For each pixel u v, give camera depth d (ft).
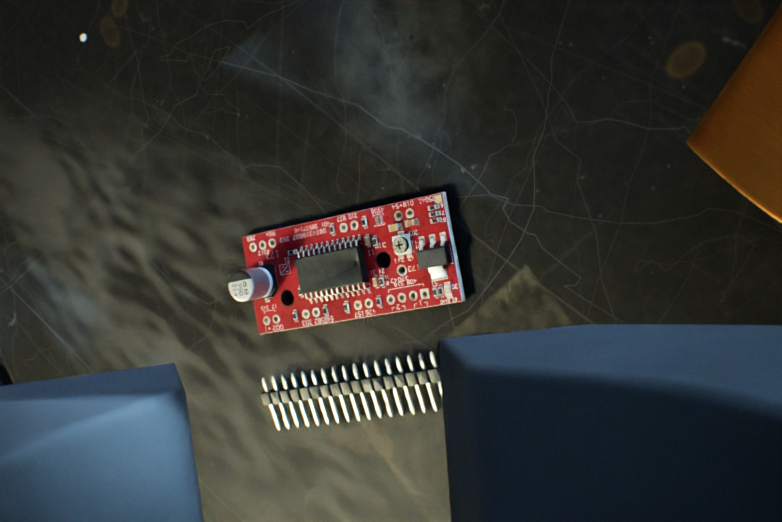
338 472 0.779
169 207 0.839
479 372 0.193
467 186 0.709
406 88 0.726
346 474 0.776
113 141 0.863
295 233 0.773
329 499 0.785
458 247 0.716
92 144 0.875
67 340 0.909
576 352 0.198
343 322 0.766
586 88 0.663
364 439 0.766
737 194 0.622
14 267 0.935
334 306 0.762
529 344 0.227
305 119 0.769
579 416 0.166
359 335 0.761
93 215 0.881
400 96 0.729
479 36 0.696
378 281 0.742
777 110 0.531
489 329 0.710
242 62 0.792
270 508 0.813
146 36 0.837
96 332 0.890
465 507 0.235
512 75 0.687
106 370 0.888
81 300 0.896
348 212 0.757
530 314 0.694
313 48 0.760
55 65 0.891
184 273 0.836
